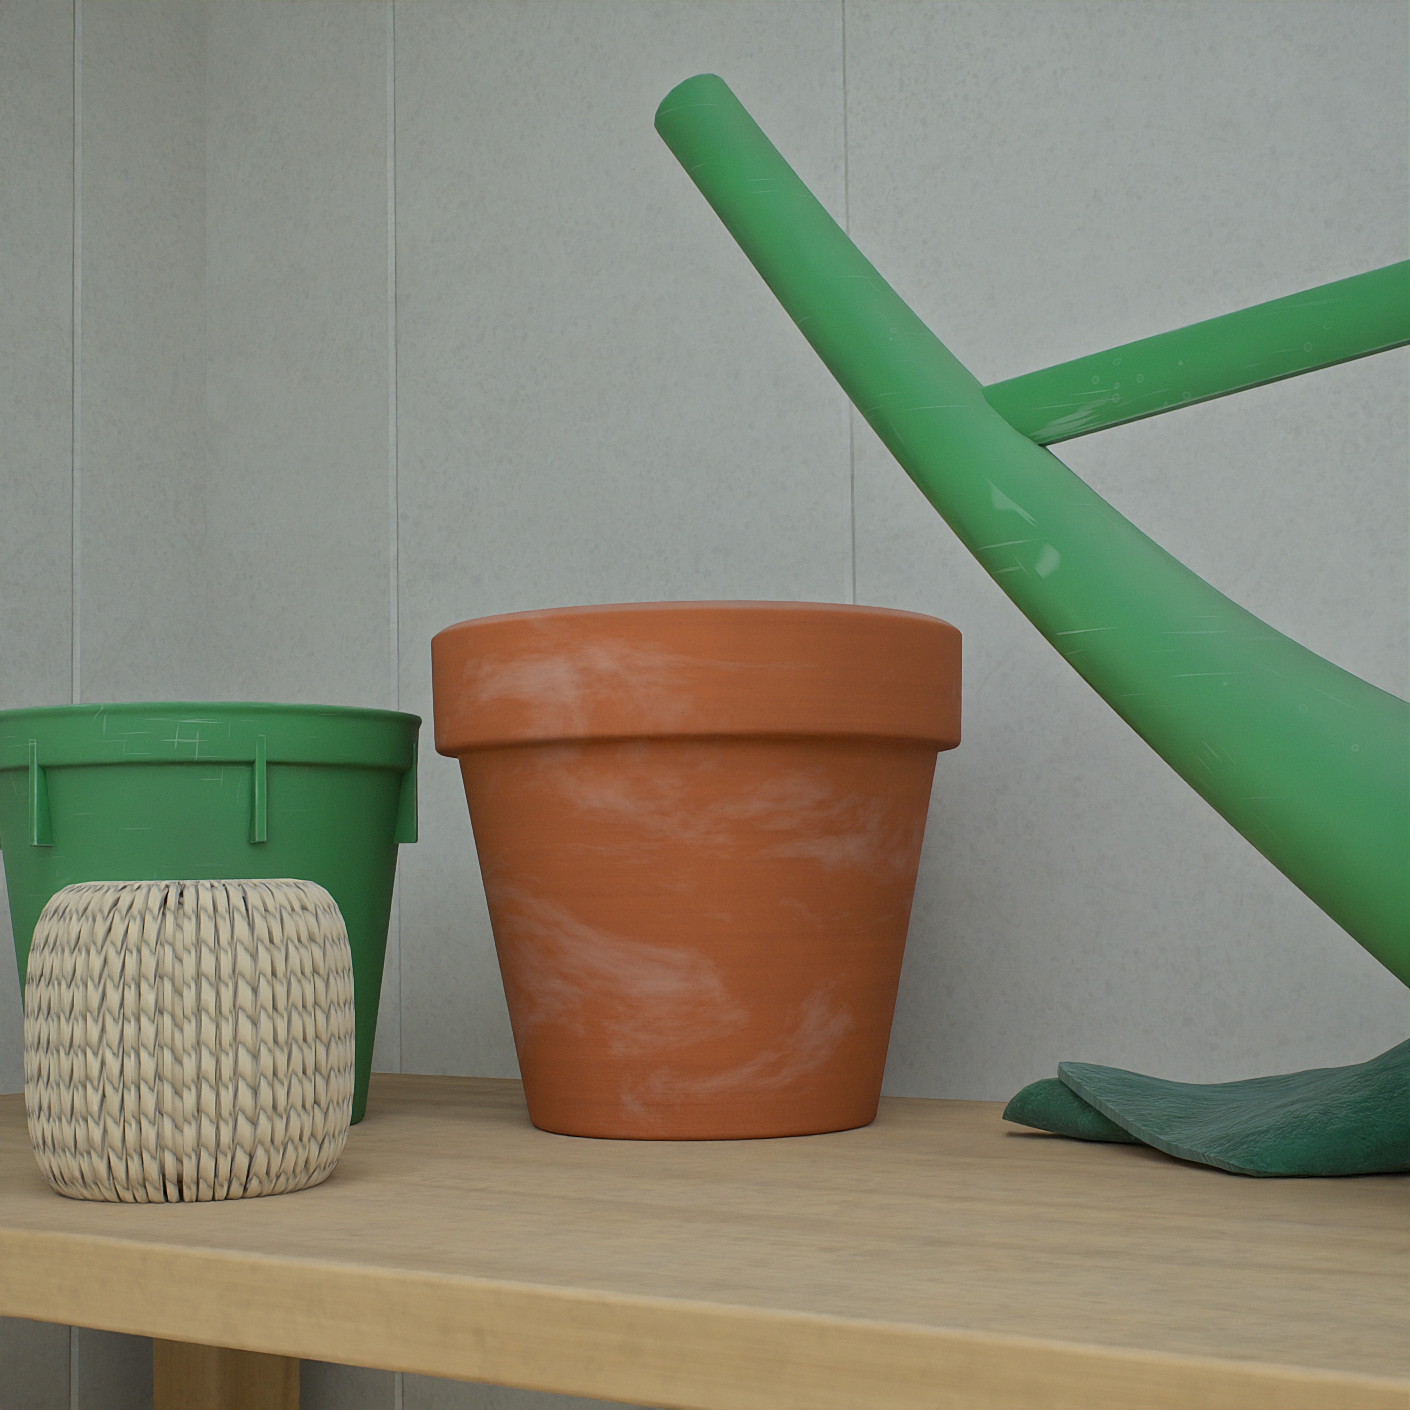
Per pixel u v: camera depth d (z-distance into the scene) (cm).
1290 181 71.3
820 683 61.8
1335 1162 53.6
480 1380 42.2
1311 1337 35.9
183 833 64.3
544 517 86.9
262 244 95.7
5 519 88.3
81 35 92.6
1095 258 74.8
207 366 97.1
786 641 61.5
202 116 97.7
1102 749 73.9
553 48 87.6
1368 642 69.3
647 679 61.2
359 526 92.0
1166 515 73.1
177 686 95.0
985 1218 48.5
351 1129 67.5
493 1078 83.7
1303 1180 53.6
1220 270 72.4
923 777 66.1
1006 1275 41.7
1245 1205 49.8
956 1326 37.1
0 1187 55.8
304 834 65.6
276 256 95.2
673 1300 40.0
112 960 52.4
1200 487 72.5
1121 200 74.4
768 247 54.9
